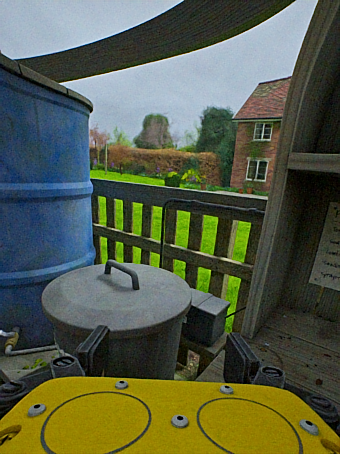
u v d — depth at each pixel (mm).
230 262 1149
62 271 935
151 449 56
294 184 402
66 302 571
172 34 916
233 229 1166
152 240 1410
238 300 1218
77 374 104
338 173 309
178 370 1543
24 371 863
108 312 542
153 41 965
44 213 835
